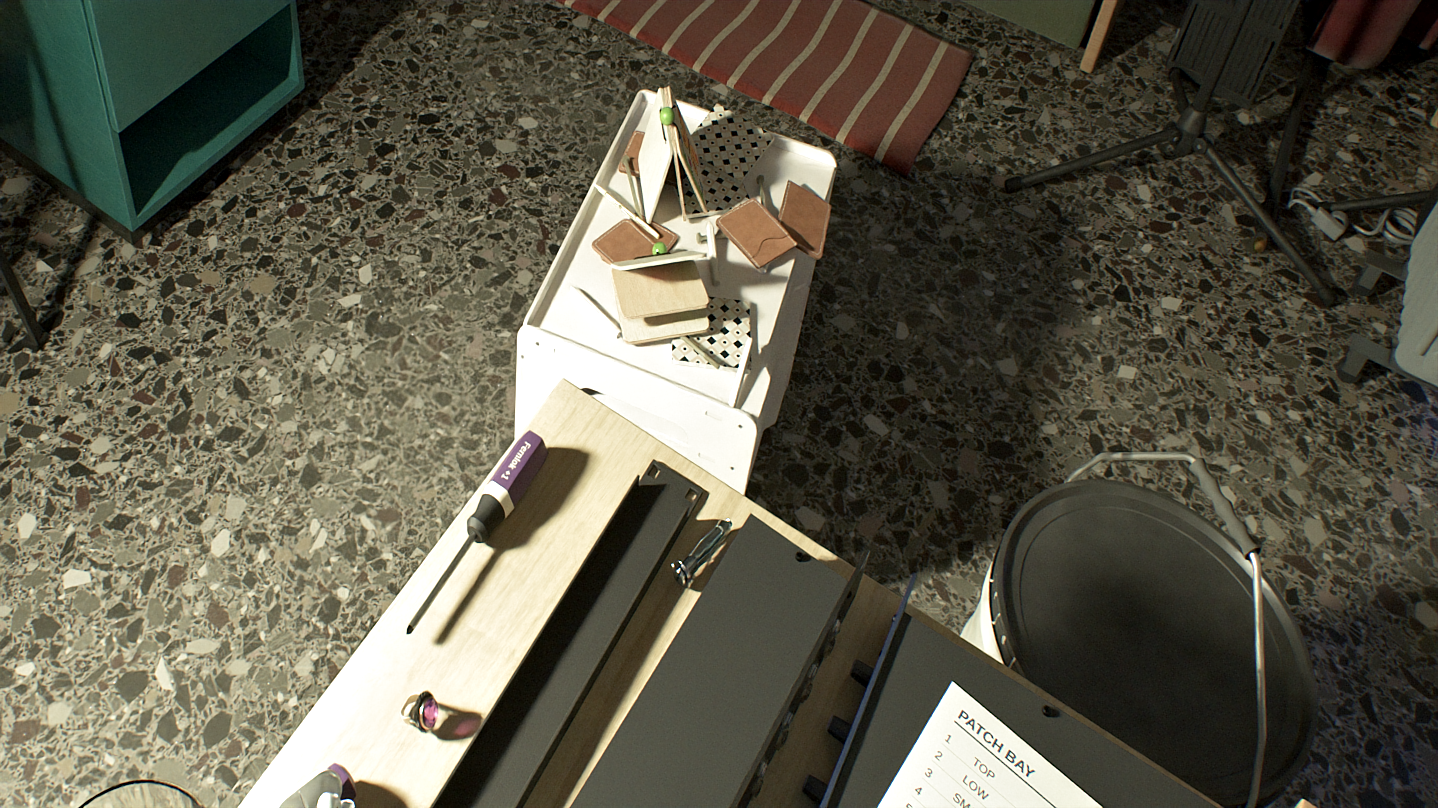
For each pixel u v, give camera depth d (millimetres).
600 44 2533
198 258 2075
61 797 1474
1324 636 1701
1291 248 2147
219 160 2206
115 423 1841
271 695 1571
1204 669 1188
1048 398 1961
